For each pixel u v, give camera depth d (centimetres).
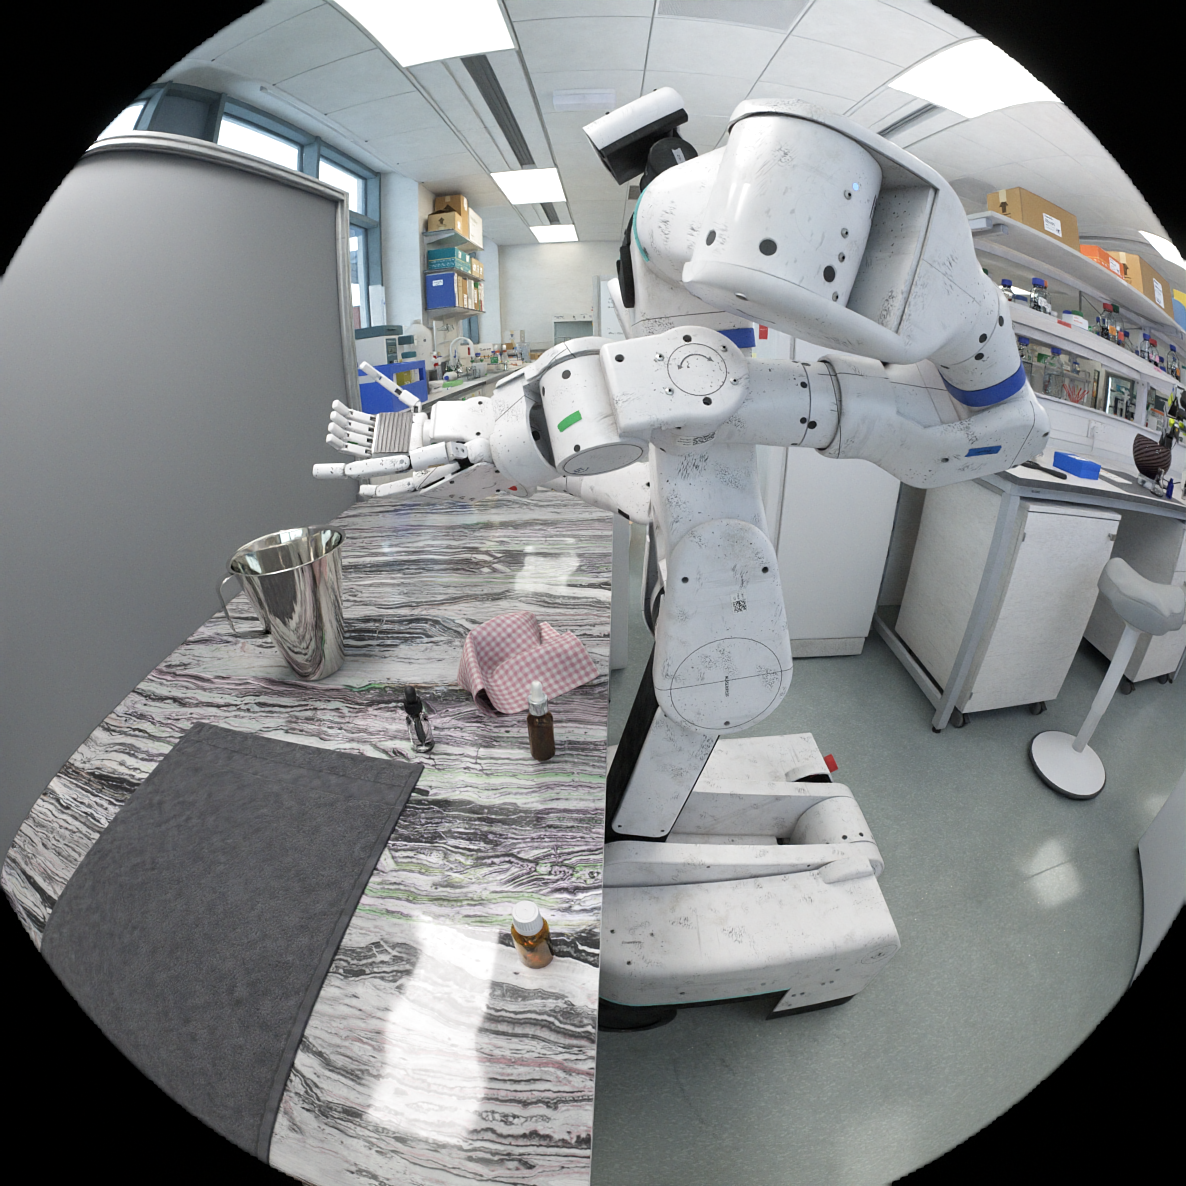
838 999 73.5
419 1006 29.9
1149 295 109.0
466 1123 21.5
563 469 41.9
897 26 90.9
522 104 223.8
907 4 65.1
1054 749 126.4
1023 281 496.4
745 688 56.1
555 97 209.0
